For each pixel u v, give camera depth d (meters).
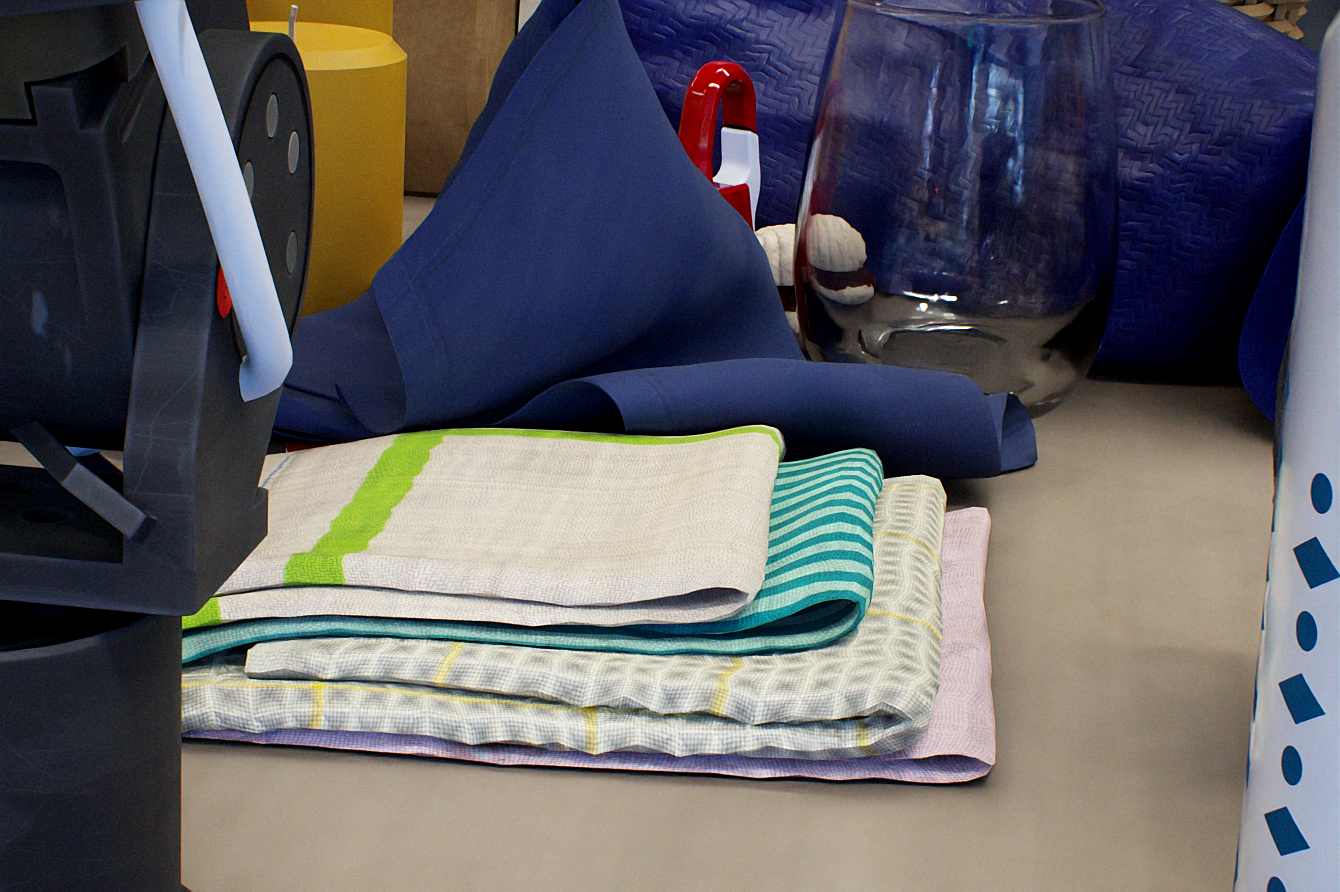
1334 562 0.357
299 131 0.430
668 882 0.504
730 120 0.802
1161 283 0.809
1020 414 0.751
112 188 0.381
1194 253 0.800
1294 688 0.366
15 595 0.400
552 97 0.683
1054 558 0.680
